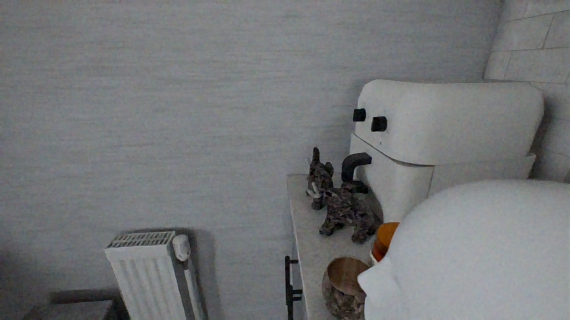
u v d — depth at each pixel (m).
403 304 0.206
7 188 0.737
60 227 0.802
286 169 0.795
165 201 0.800
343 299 0.307
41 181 0.738
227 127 0.726
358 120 0.567
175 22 0.613
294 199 0.651
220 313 1.020
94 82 0.649
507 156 0.452
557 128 0.546
